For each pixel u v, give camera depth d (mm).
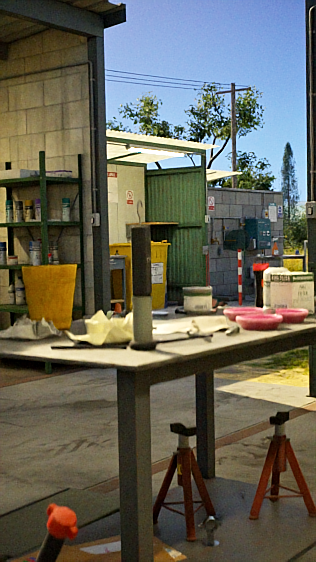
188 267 12044
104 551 2244
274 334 2015
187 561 2173
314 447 4125
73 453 4104
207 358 1847
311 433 4417
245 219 14694
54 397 5576
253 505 2505
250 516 2498
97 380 6206
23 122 7173
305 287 2453
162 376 1712
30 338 1977
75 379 6277
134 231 1757
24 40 7103
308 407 5082
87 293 6840
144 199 12370
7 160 7327
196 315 2546
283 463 2530
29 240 7219
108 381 6159
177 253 12135
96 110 6650
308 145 5301
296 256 12159
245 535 2354
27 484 3598
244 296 13839
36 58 7028
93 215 6679
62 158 6915
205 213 11737
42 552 1251
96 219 6667
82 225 6808
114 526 2449
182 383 6011
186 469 2387
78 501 3042
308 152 5304
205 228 11745
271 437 2552
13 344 1924
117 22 6616
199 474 2459
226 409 5075
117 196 11860
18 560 2199
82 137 6762
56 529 1222
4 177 6862
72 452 4123
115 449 4165
